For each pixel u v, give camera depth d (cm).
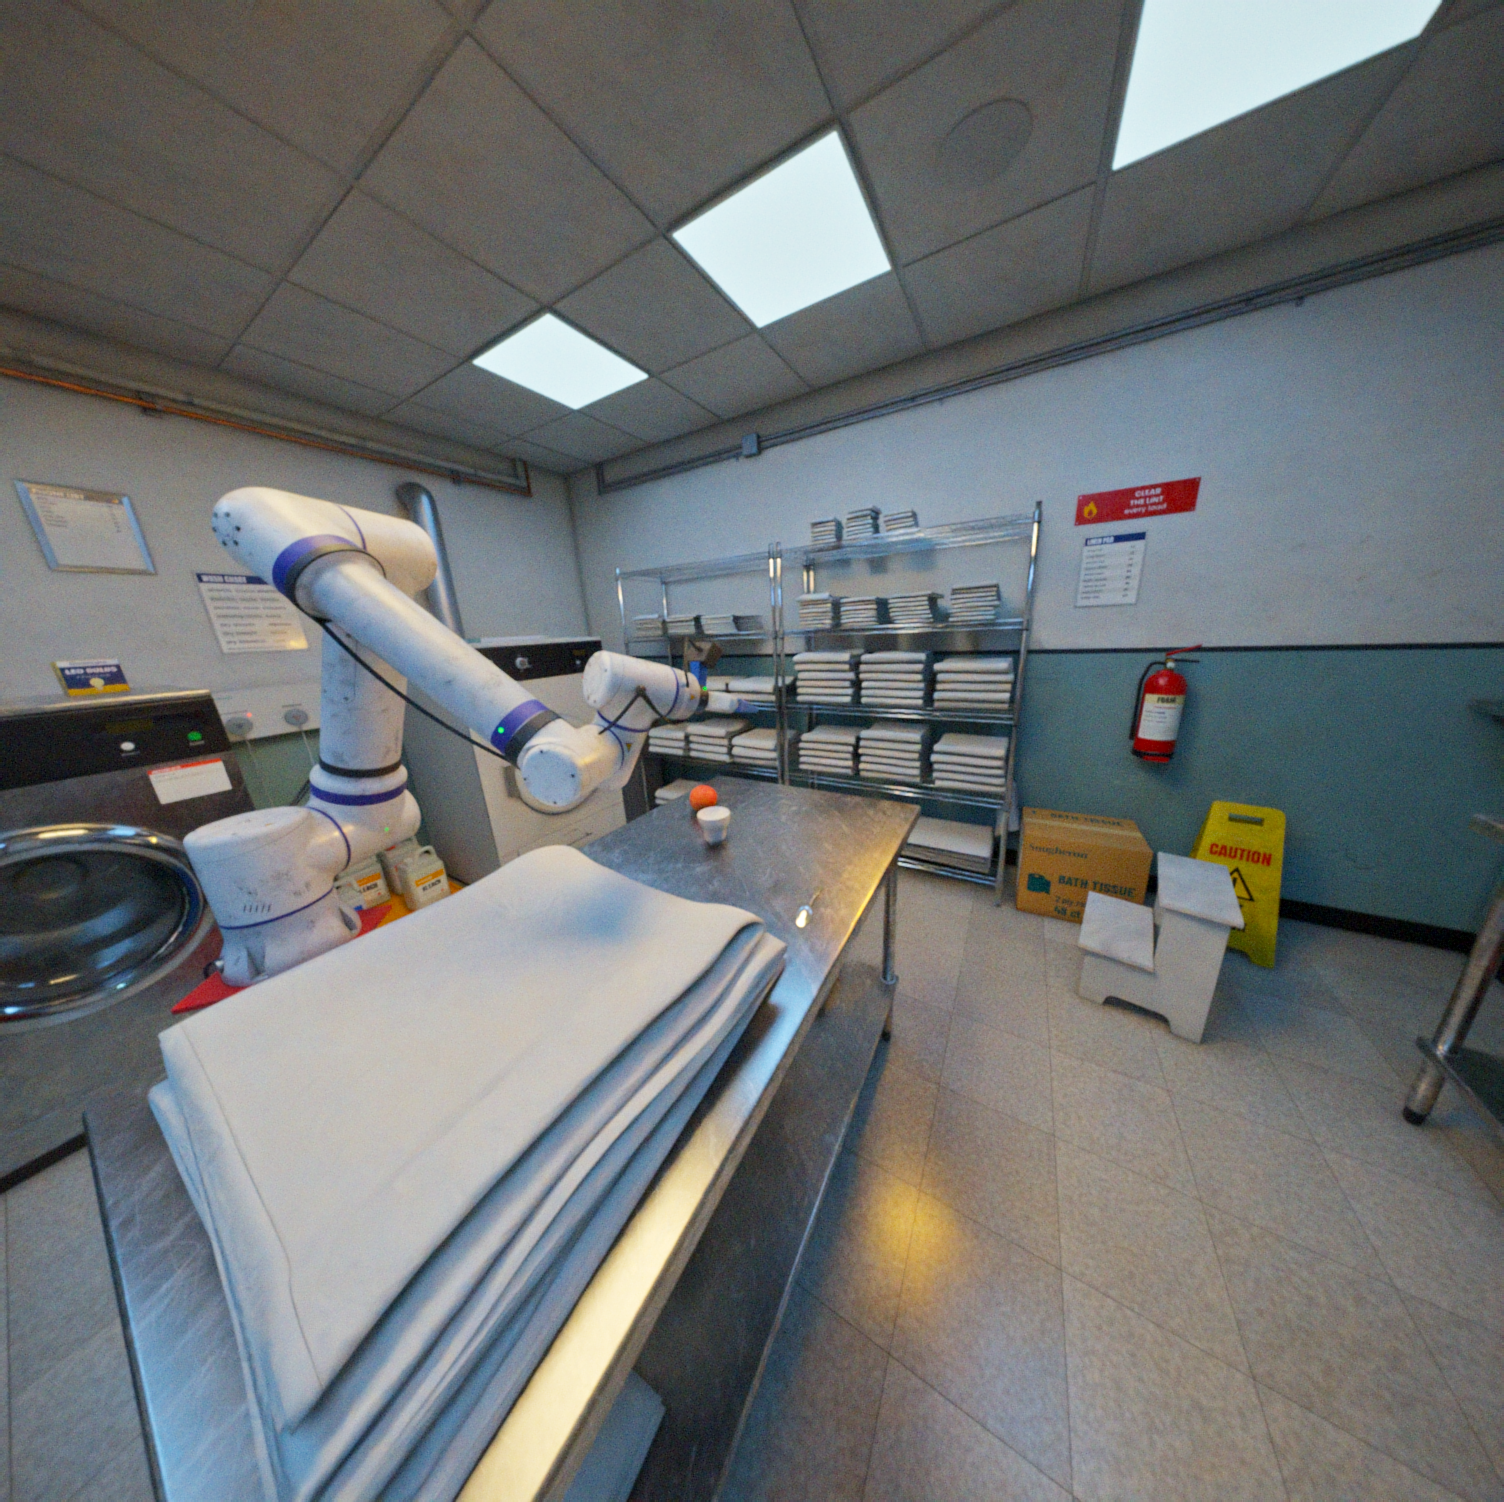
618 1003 51.9
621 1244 41.1
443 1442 30.3
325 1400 28.8
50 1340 96.3
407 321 178.2
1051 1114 129.6
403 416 252.1
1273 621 182.6
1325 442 164.6
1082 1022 157.9
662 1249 40.6
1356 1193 109.0
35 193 122.3
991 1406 82.3
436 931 74.1
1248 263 163.2
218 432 205.2
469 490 297.6
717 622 269.2
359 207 130.9
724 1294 80.1
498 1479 29.9
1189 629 195.9
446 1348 31.4
